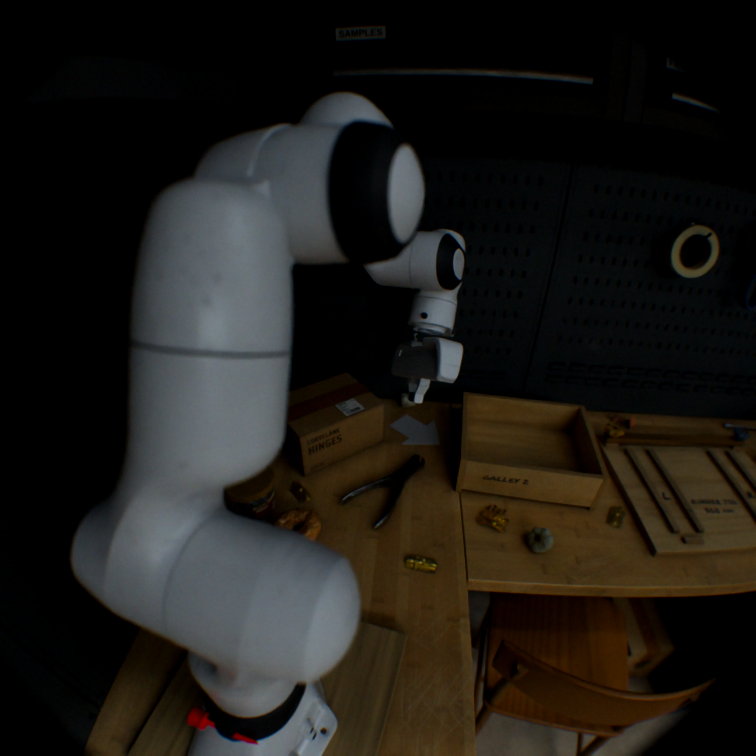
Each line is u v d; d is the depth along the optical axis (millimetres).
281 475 895
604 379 1015
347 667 550
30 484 403
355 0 507
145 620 277
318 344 1155
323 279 961
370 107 342
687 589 641
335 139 262
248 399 249
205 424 239
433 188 818
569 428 970
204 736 404
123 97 252
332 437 876
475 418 1018
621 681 916
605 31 479
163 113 431
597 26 477
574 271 874
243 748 389
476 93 560
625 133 705
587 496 774
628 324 923
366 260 302
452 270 641
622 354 969
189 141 664
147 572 272
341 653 271
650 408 1044
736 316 941
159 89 290
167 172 614
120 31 230
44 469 423
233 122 786
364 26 527
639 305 893
